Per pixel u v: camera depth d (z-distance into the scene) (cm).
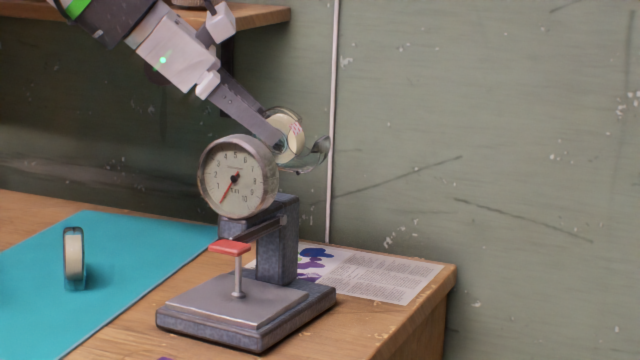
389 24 145.0
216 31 117.2
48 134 171.9
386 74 146.7
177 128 162.0
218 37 117.4
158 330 120.1
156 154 164.5
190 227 156.8
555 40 136.6
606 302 141.5
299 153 126.1
